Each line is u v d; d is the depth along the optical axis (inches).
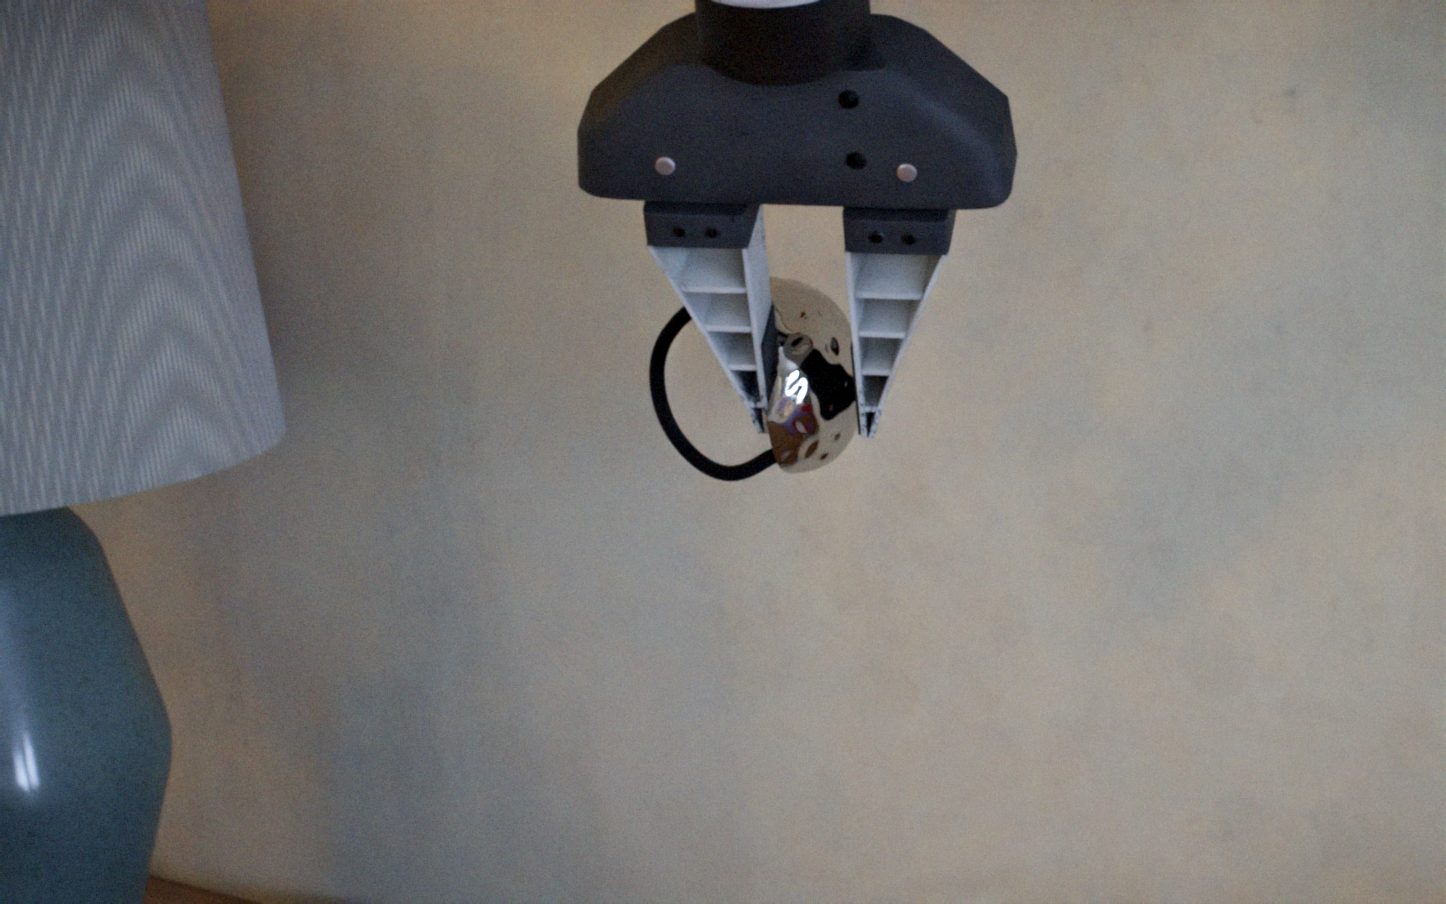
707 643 42.56
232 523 47.90
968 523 39.64
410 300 44.74
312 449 46.51
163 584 49.17
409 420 45.18
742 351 35.99
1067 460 38.60
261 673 48.13
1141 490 38.04
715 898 43.33
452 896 46.48
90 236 38.51
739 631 42.19
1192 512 37.67
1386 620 36.37
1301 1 35.60
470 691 45.44
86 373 38.44
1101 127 37.47
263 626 47.90
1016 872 40.18
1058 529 38.86
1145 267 37.45
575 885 44.90
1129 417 37.96
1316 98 35.71
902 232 34.12
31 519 41.59
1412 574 36.06
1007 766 39.96
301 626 47.37
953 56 33.64
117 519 49.58
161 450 39.29
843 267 40.08
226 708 48.79
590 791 44.37
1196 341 37.22
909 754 40.86
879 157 33.31
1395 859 36.85
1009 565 39.39
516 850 45.48
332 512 46.50
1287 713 37.38
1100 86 37.37
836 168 33.48
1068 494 38.68
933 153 33.20
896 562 40.42
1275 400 36.73
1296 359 36.47
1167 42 36.73
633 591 43.19
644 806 43.80
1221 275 36.86
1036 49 37.81
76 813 41.07
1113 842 39.20
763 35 32.08
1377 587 36.37
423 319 44.65
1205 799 38.28
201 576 48.57
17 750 40.53
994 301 38.81
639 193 34.02
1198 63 36.53
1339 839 37.26
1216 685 37.90
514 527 44.31
